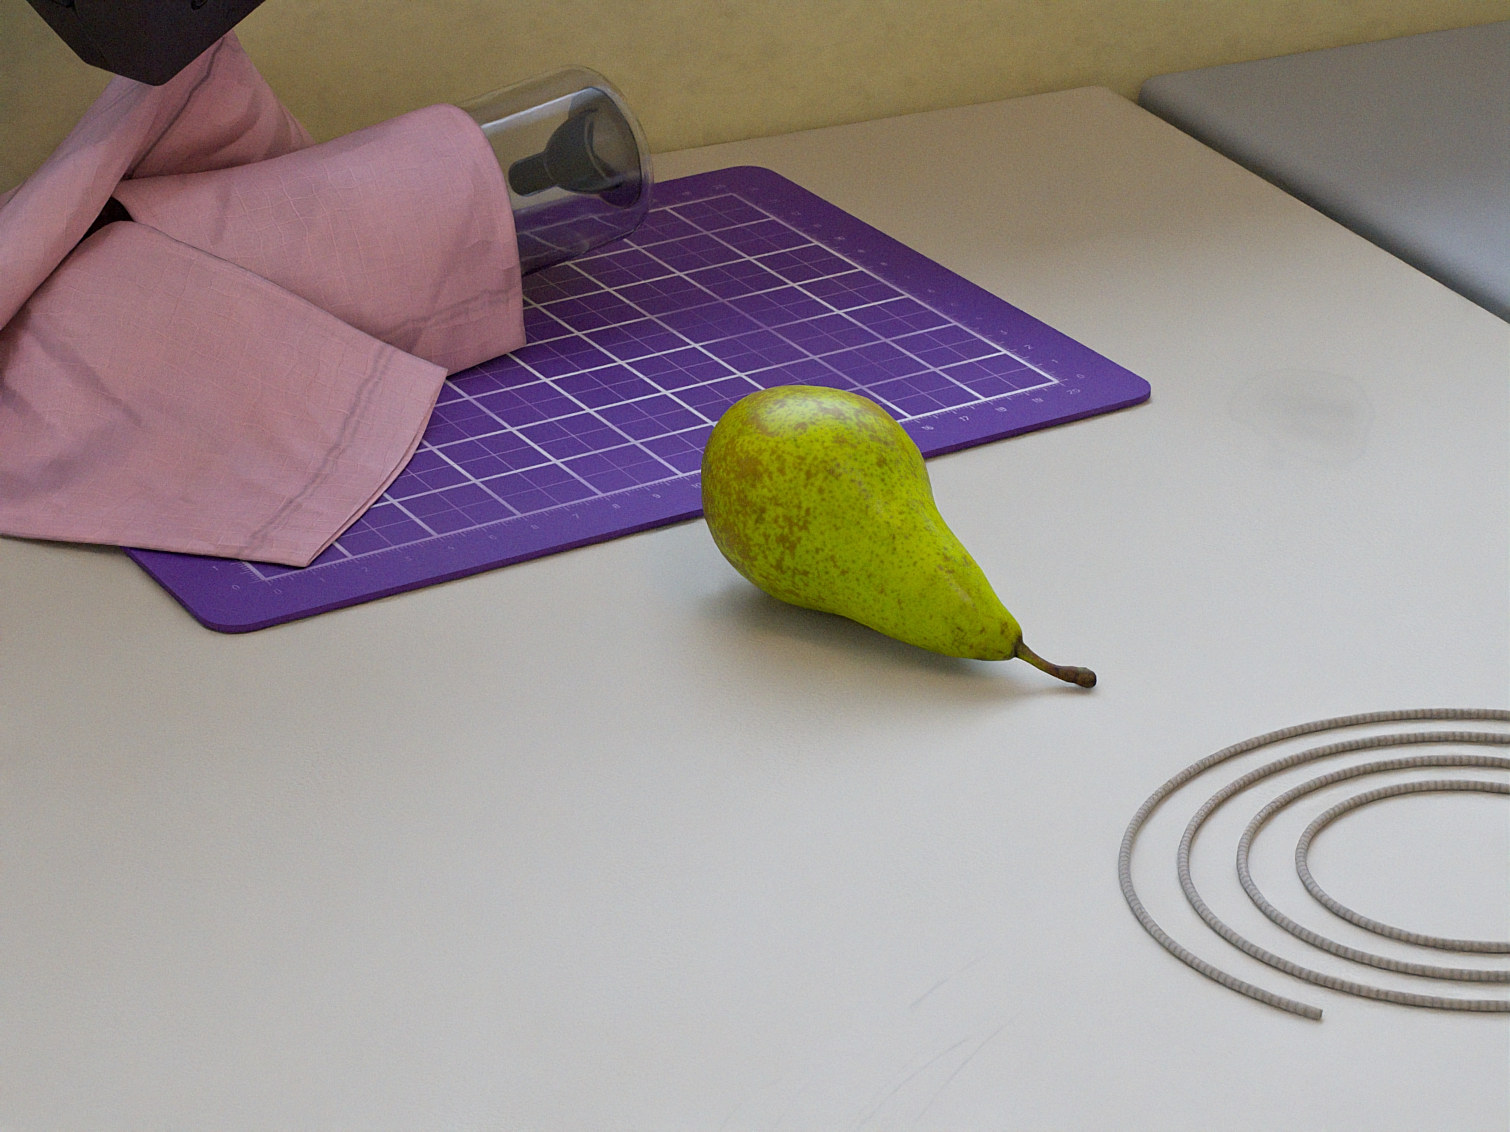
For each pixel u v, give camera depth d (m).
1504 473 1.095
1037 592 1.029
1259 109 1.369
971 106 1.373
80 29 1.081
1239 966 0.863
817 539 0.986
